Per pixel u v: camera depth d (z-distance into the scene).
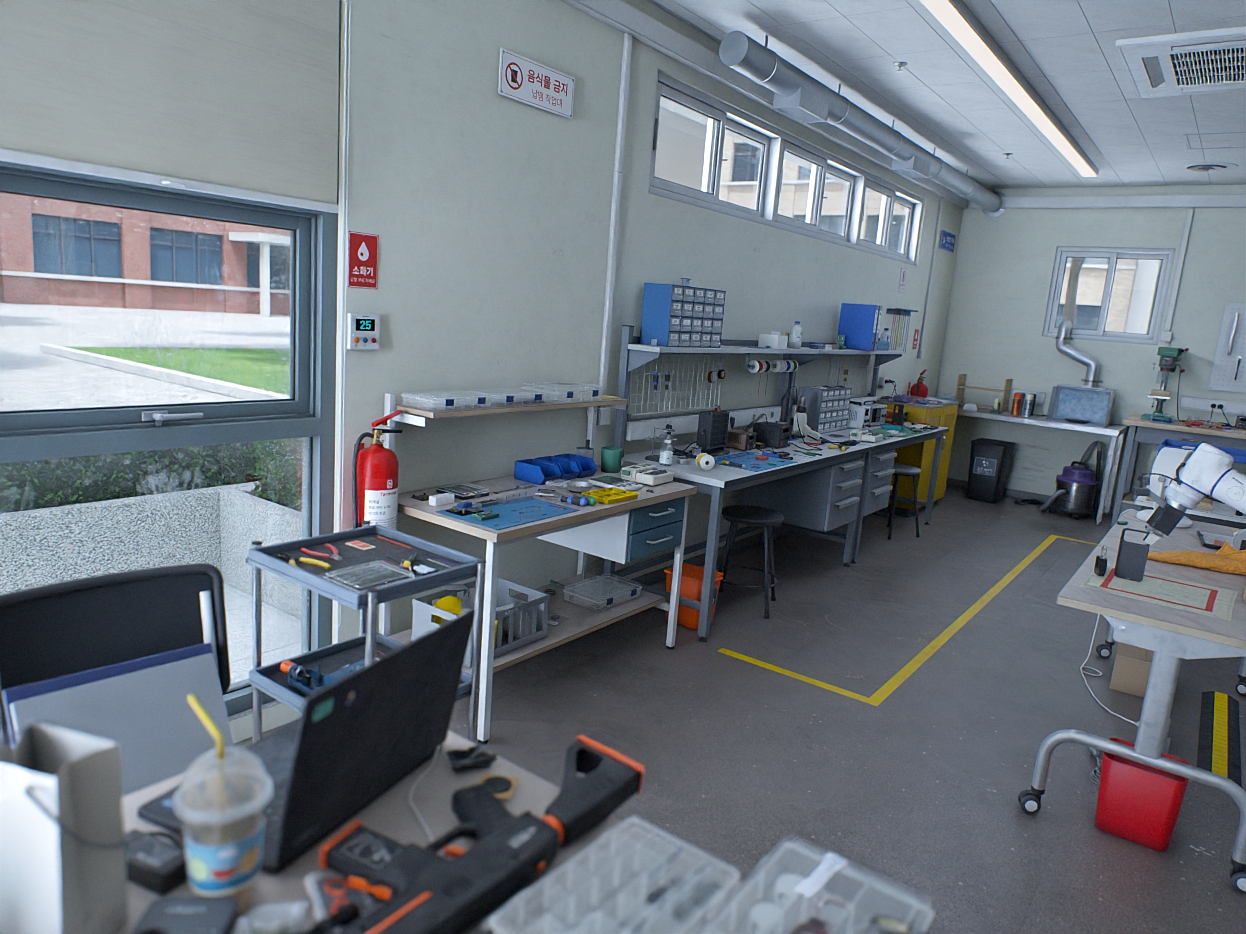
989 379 7.904
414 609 2.990
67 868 0.899
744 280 4.809
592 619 3.392
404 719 1.239
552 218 3.451
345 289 2.670
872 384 6.625
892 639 4.038
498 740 2.834
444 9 2.851
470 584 3.212
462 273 3.116
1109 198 7.139
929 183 6.873
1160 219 6.981
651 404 4.266
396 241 2.857
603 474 3.685
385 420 2.815
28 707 1.500
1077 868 2.390
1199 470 2.588
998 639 4.150
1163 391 6.738
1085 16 3.491
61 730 0.952
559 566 3.887
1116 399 7.304
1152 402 7.148
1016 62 4.140
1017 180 7.231
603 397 3.644
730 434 4.519
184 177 2.254
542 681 3.299
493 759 1.352
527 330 3.446
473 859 1.053
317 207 2.571
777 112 4.773
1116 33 3.652
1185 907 2.259
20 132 1.948
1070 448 7.557
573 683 3.303
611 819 1.245
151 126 2.168
